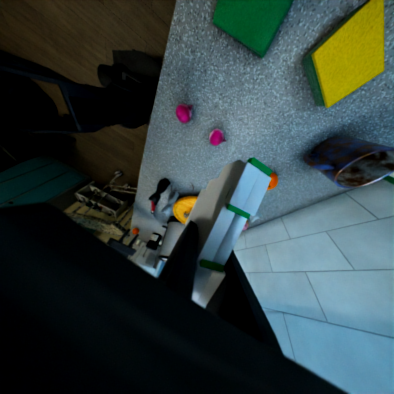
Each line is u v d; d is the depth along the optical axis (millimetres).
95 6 623
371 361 159
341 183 199
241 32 139
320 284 247
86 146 1483
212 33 154
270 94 190
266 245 413
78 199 1933
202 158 315
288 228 376
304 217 349
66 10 651
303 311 248
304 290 265
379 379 148
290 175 294
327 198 320
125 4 600
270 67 167
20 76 227
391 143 198
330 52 127
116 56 665
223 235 54
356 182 190
